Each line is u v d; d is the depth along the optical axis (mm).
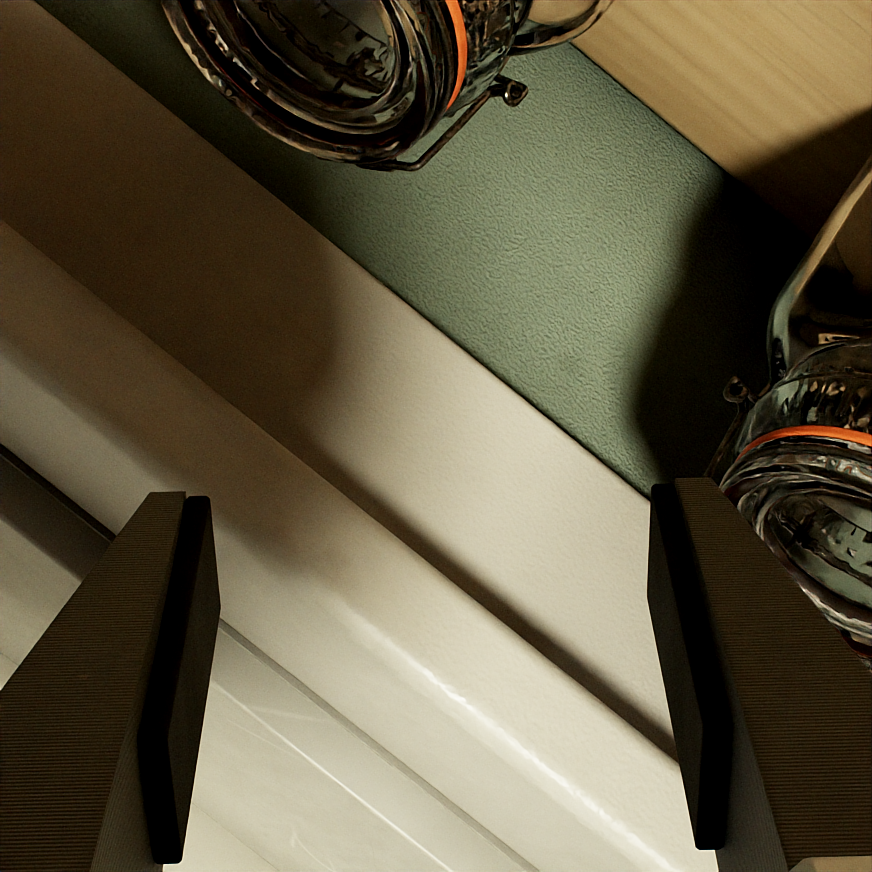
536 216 426
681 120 441
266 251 382
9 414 343
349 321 383
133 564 142
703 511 148
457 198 420
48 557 357
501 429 387
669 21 421
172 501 152
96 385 328
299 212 403
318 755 361
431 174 420
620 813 335
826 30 398
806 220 443
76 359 328
